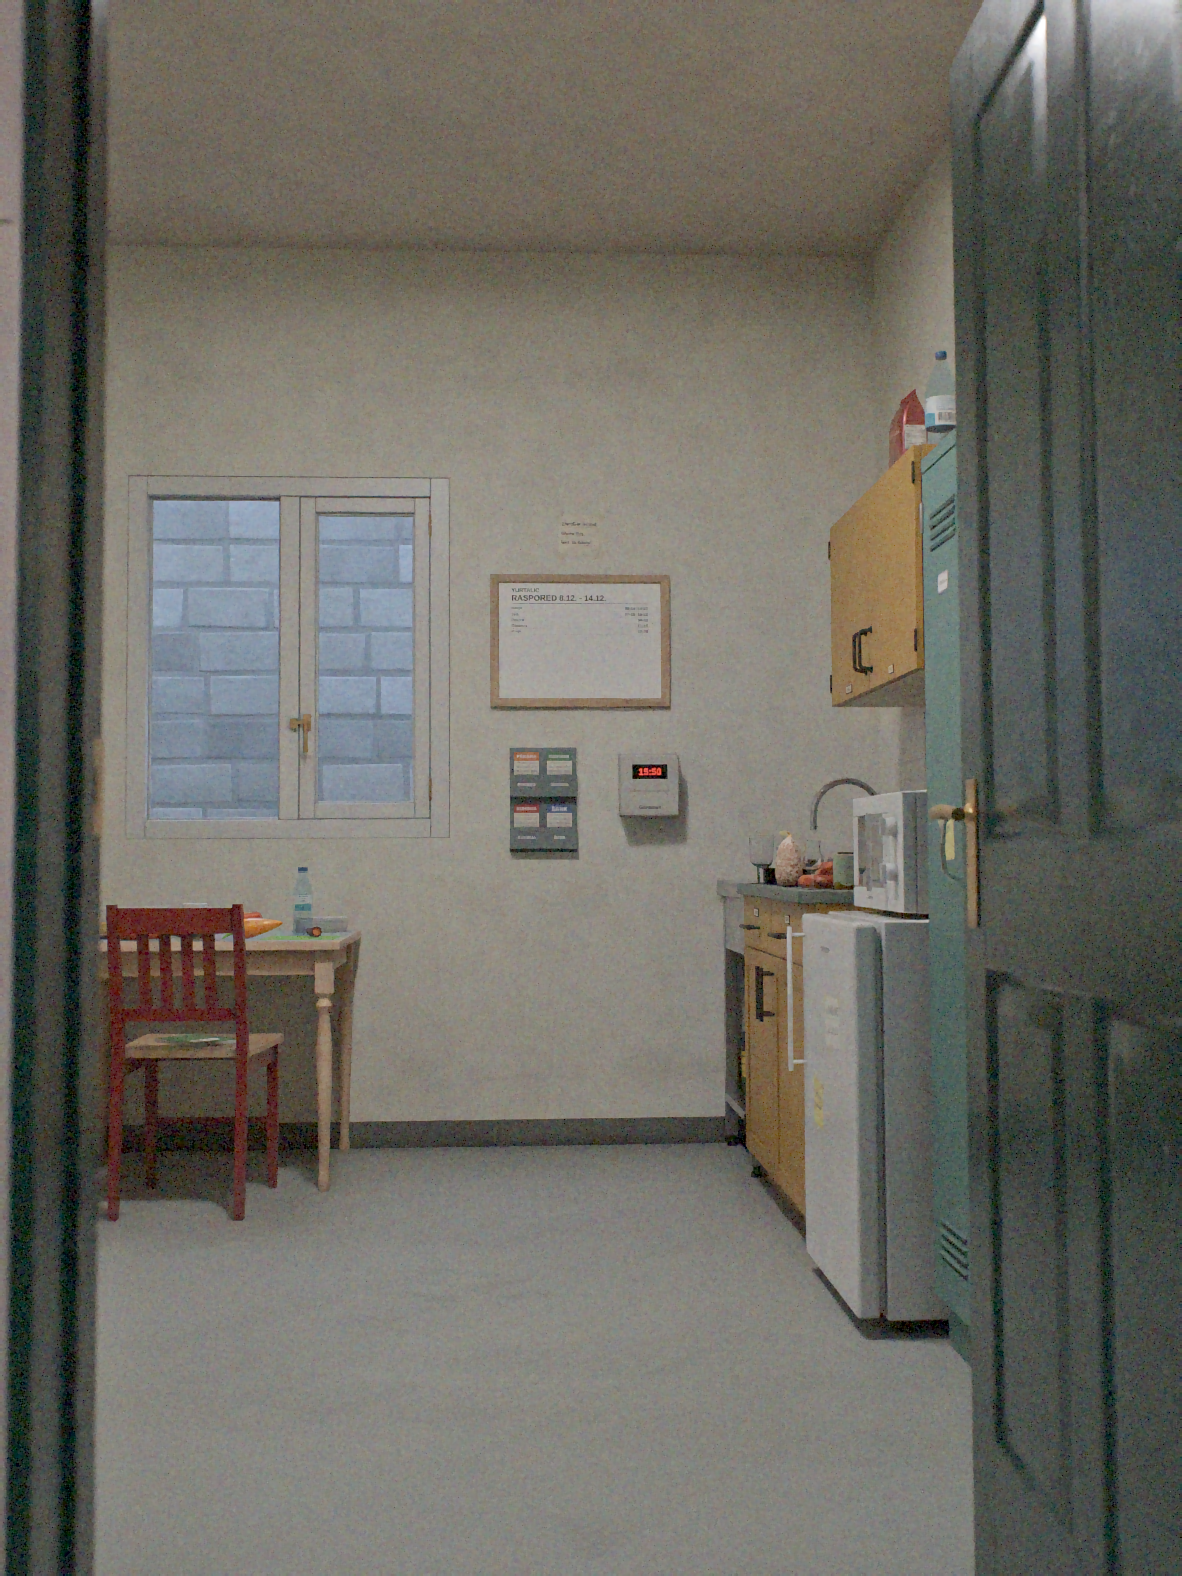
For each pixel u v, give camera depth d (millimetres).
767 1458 2578
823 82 4315
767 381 5542
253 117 4502
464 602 5447
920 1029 3242
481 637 5444
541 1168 4976
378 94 4370
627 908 5427
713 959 5434
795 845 4240
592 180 4934
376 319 5478
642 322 5528
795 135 4633
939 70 4252
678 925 5433
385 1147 5336
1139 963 1490
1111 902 1564
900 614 4019
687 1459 2575
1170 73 1411
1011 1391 1927
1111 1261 1590
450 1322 3338
